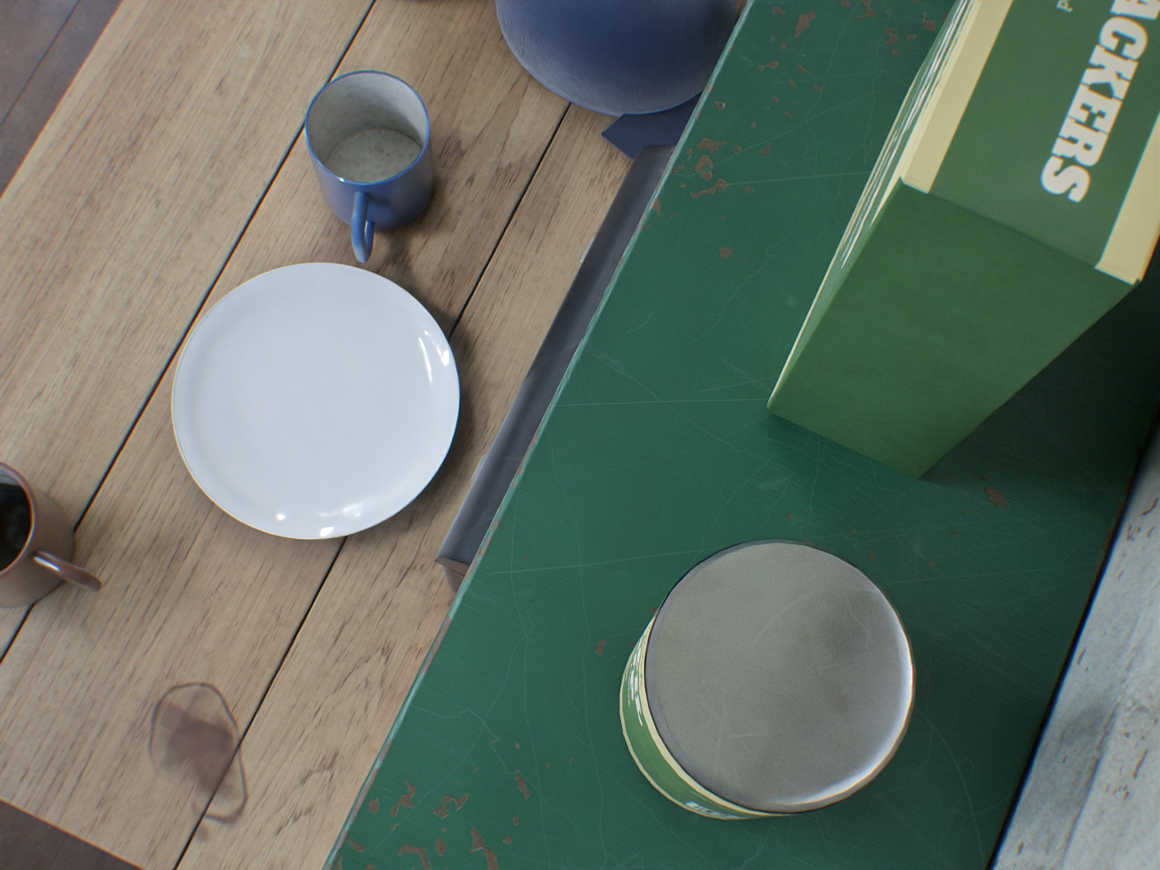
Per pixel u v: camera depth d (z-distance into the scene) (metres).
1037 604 0.536
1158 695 0.439
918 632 0.532
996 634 0.533
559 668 0.523
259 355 1.094
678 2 1.099
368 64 1.162
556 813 0.511
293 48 1.162
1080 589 0.538
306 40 1.165
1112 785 0.443
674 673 0.416
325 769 1.030
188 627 1.050
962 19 0.404
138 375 1.092
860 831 0.514
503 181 1.144
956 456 0.548
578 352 0.552
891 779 0.519
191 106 1.146
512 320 1.117
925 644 0.531
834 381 0.492
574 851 0.508
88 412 1.084
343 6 1.173
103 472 1.074
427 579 1.066
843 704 0.416
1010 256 0.367
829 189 0.572
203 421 1.075
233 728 1.034
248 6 1.169
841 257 0.484
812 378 0.499
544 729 0.517
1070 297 0.372
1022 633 0.533
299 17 1.169
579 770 0.514
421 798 0.510
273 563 1.064
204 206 1.127
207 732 1.032
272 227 1.126
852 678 0.418
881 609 0.423
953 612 0.534
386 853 0.505
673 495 0.540
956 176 0.357
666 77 1.116
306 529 1.052
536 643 0.524
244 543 1.066
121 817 1.016
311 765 1.031
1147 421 0.555
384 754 0.513
